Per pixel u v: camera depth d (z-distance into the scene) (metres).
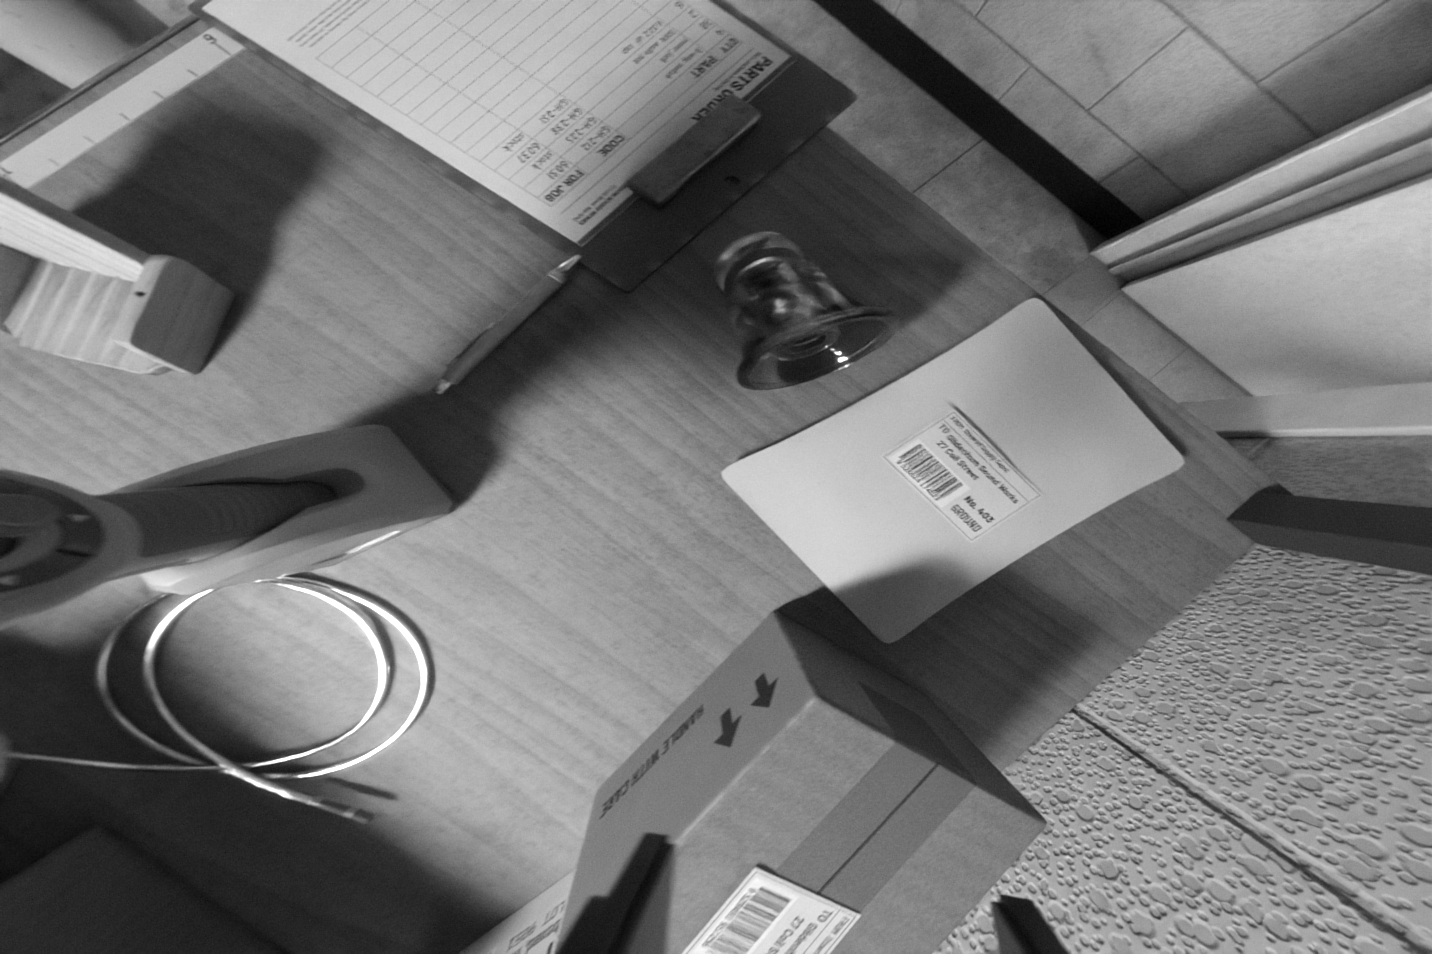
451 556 0.245
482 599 0.246
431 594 0.244
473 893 0.244
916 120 1.191
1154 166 1.019
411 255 0.245
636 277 0.252
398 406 0.244
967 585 0.256
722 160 0.256
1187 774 0.217
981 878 0.174
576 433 0.251
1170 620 0.282
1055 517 0.256
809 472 0.246
